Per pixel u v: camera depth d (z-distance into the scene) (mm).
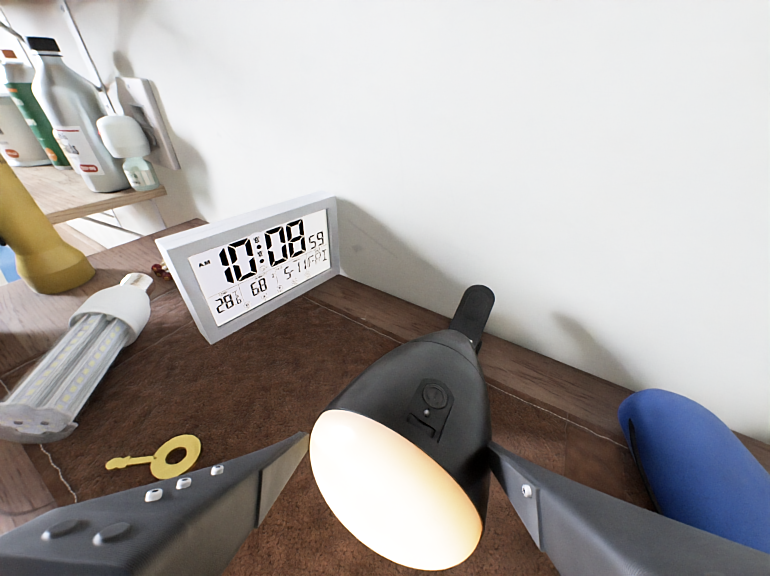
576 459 191
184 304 310
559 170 197
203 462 185
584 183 193
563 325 251
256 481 81
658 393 190
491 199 230
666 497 154
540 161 200
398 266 318
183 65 340
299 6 234
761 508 137
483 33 182
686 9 138
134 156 416
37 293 326
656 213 181
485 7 176
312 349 264
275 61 272
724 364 202
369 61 227
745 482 146
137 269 369
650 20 145
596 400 233
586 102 173
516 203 222
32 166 594
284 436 200
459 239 263
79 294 326
